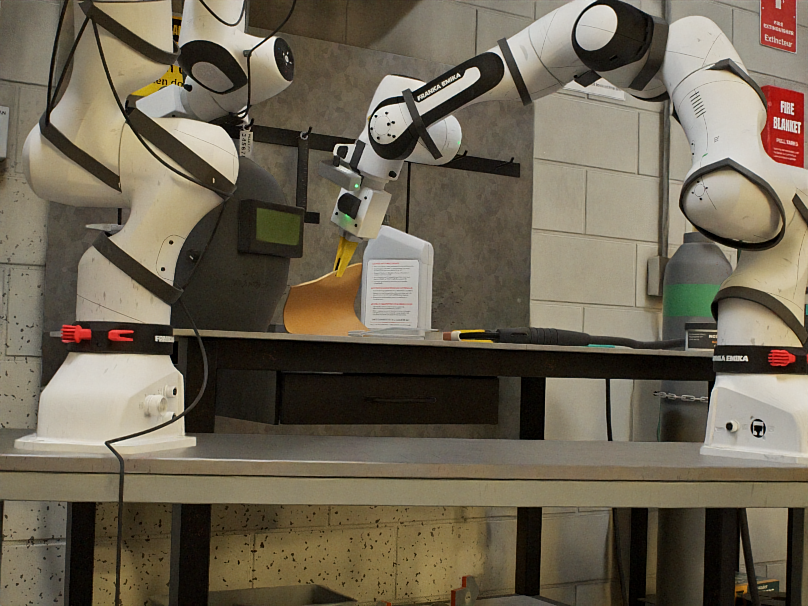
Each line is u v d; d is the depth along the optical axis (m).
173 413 1.276
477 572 2.982
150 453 1.172
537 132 3.126
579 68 1.695
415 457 1.235
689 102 1.500
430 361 1.957
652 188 3.345
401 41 2.905
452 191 2.956
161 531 2.539
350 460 1.172
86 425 1.174
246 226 1.773
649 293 3.311
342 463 1.159
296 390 1.860
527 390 2.911
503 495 1.189
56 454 1.121
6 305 2.380
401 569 2.861
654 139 3.354
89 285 1.267
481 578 2.988
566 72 1.700
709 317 2.730
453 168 2.955
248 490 1.142
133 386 1.211
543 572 3.096
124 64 1.227
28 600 2.382
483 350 2.016
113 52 1.221
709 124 1.464
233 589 2.625
